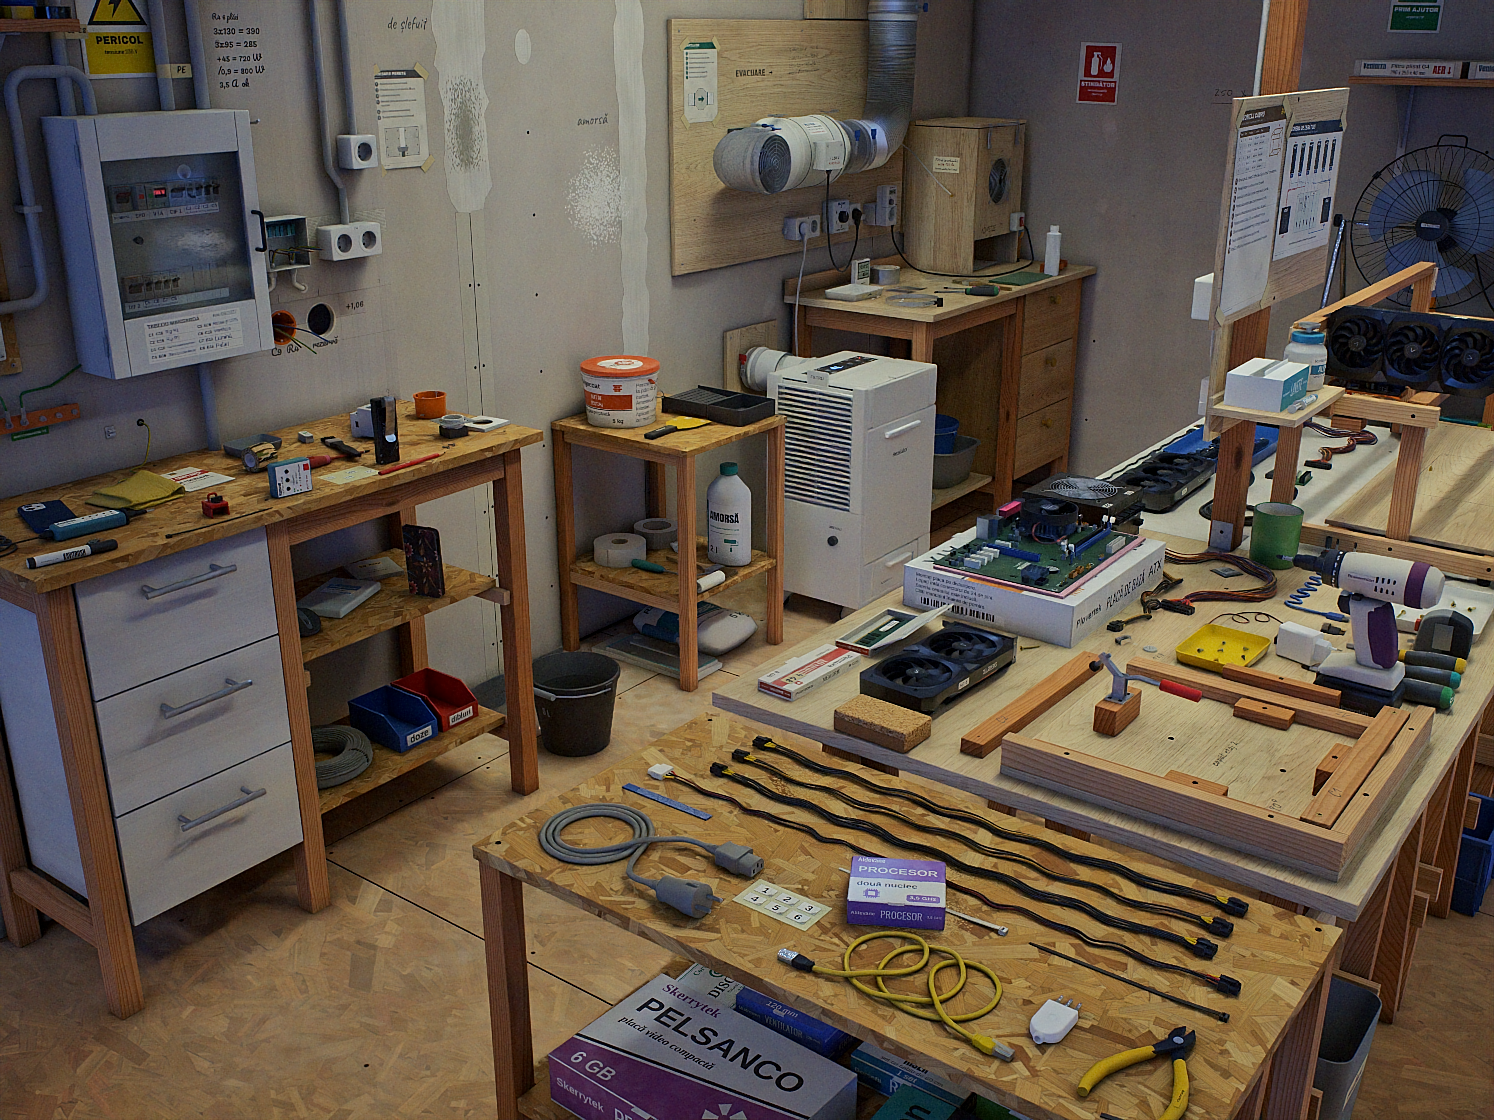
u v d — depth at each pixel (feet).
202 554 8.110
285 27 9.350
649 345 13.444
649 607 13.533
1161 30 15.639
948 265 16.326
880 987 4.544
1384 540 7.927
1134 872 5.135
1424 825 7.703
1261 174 7.131
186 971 8.785
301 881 9.326
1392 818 5.418
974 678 6.374
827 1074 5.497
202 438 9.496
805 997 4.519
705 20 13.028
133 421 9.075
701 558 13.166
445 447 9.524
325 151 9.725
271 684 8.684
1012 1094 4.113
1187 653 6.814
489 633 12.530
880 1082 5.705
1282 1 7.211
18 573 7.338
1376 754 5.533
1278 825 5.083
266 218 9.476
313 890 9.313
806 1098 5.373
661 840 5.318
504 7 11.205
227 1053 8.084
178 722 8.213
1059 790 5.595
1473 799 8.954
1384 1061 8.043
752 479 15.239
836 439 13.227
